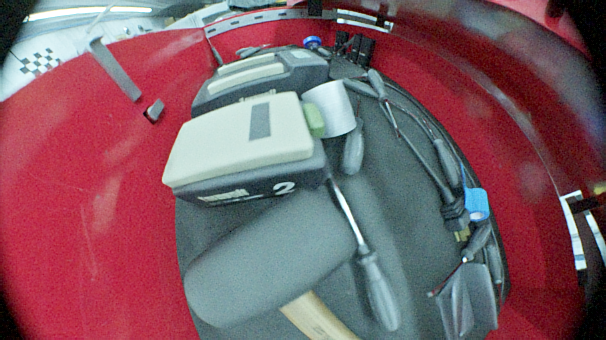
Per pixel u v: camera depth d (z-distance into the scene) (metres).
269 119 0.077
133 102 0.058
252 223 0.061
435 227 0.093
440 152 0.118
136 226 0.057
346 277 0.086
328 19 0.276
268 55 0.153
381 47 0.202
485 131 0.079
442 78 0.117
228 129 0.076
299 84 0.148
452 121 0.138
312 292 0.060
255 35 0.290
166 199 0.103
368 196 0.113
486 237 0.055
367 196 0.113
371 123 0.154
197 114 0.133
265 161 0.072
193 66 0.179
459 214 0.075
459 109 0.114
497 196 0.073
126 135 0.056
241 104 0.089
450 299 0.052
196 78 0.197
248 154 0.067
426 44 0.207
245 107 0.086
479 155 0.101
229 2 1.381
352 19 0.268
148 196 0.079
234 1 1.374
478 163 0.106
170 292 0.061
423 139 0.144
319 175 0.087
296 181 0.089
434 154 0.133
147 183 0.080
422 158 0.122
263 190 0.093
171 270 0.075
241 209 0.113
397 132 0.142
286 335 0.064
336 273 0.088
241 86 0.128
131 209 0.056
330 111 0.103
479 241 0.058
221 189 0.079
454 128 0.139
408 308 0.063
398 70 0.203
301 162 0.078
